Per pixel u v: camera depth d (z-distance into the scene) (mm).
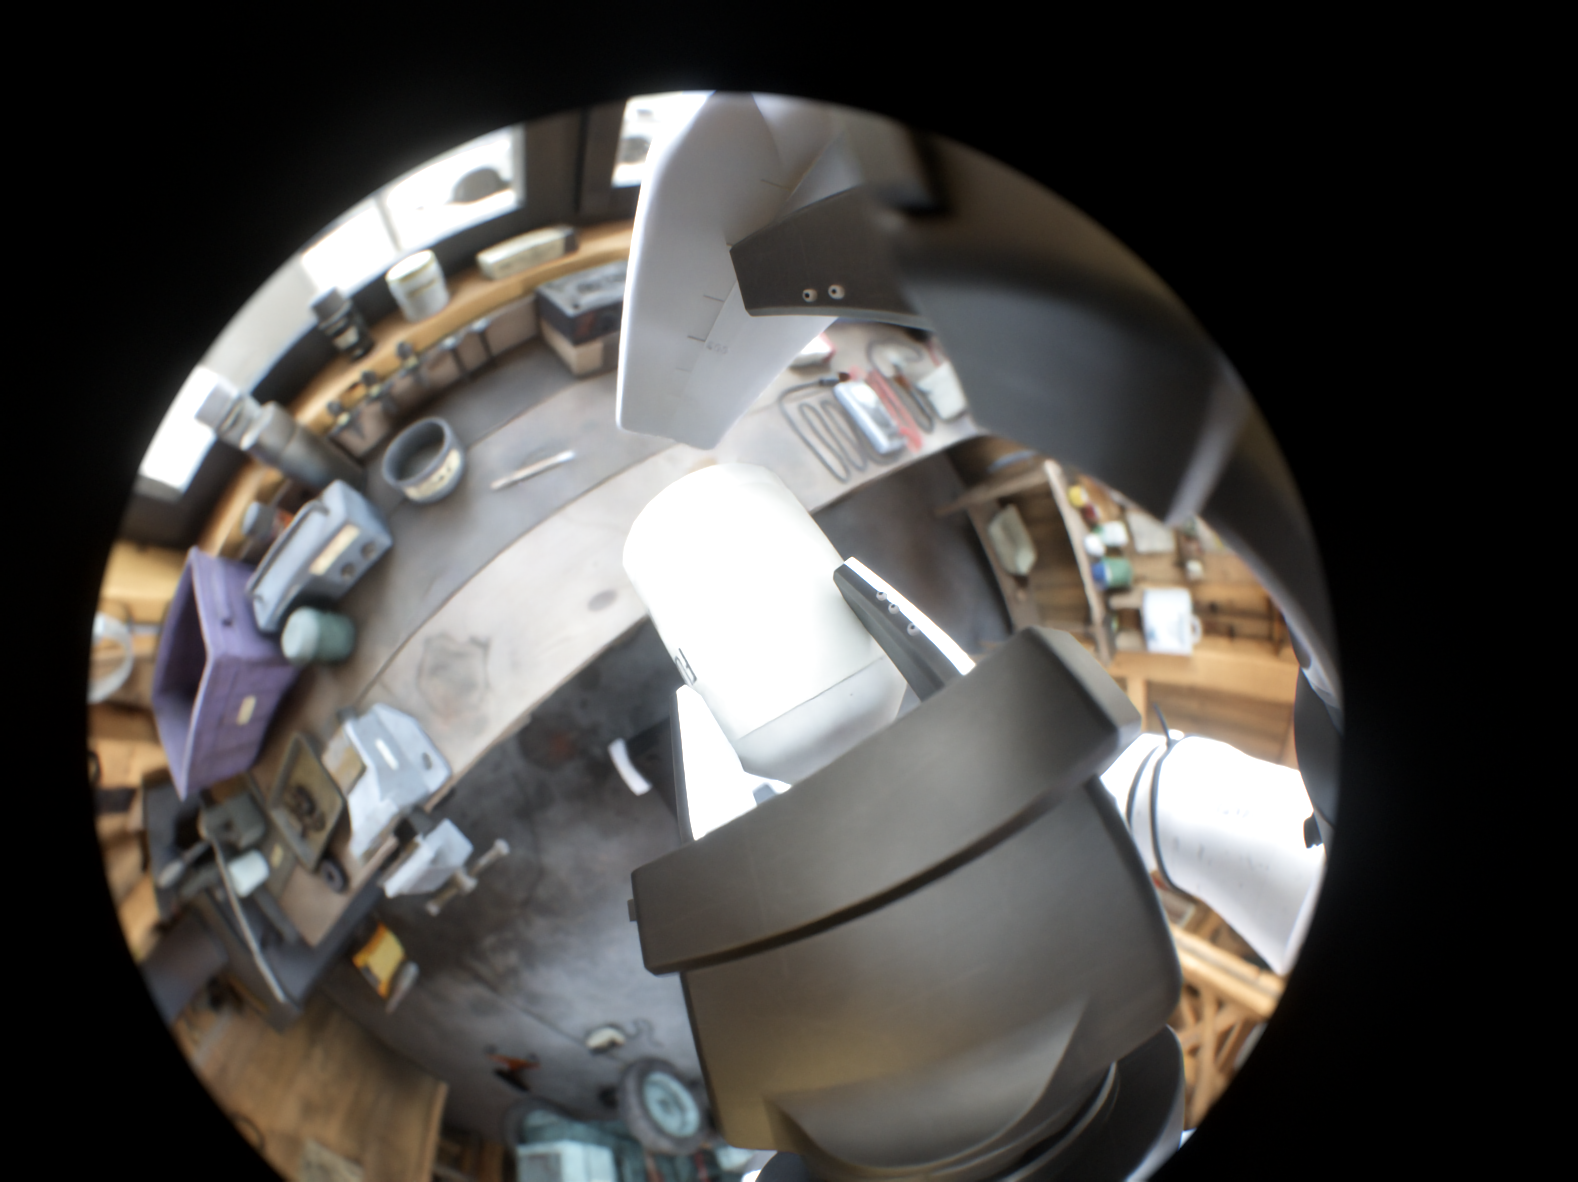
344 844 375
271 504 173
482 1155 1271
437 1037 1260
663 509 109
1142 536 709
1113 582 888
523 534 403
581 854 1352
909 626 67
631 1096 1201
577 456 399
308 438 139
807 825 53
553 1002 1422
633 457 419
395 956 1066
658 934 62
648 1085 1426
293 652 234
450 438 288
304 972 351
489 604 406
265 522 158
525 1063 1360
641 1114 1102
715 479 105
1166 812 67
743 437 451
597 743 1307
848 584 89
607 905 1414
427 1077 1201
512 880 1290
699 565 107
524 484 387
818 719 101
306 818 325
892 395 484
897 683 106
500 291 193
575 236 151
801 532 107
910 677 81
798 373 447
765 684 105
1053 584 1451
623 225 178
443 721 411
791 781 126
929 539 1552
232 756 205
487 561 395
